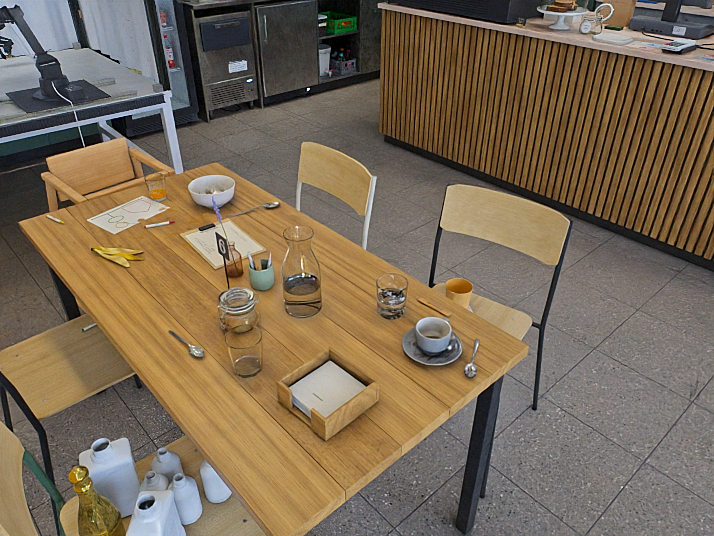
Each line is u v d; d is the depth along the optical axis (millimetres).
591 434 1996
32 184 3665
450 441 1967
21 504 1013
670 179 2798
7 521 886
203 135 4413
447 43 3494
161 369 1216
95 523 1053
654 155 2815
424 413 1117
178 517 1135
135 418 2048
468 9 3277
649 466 1886
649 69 2681
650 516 1734
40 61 2636
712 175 2669
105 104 2743
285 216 1791
